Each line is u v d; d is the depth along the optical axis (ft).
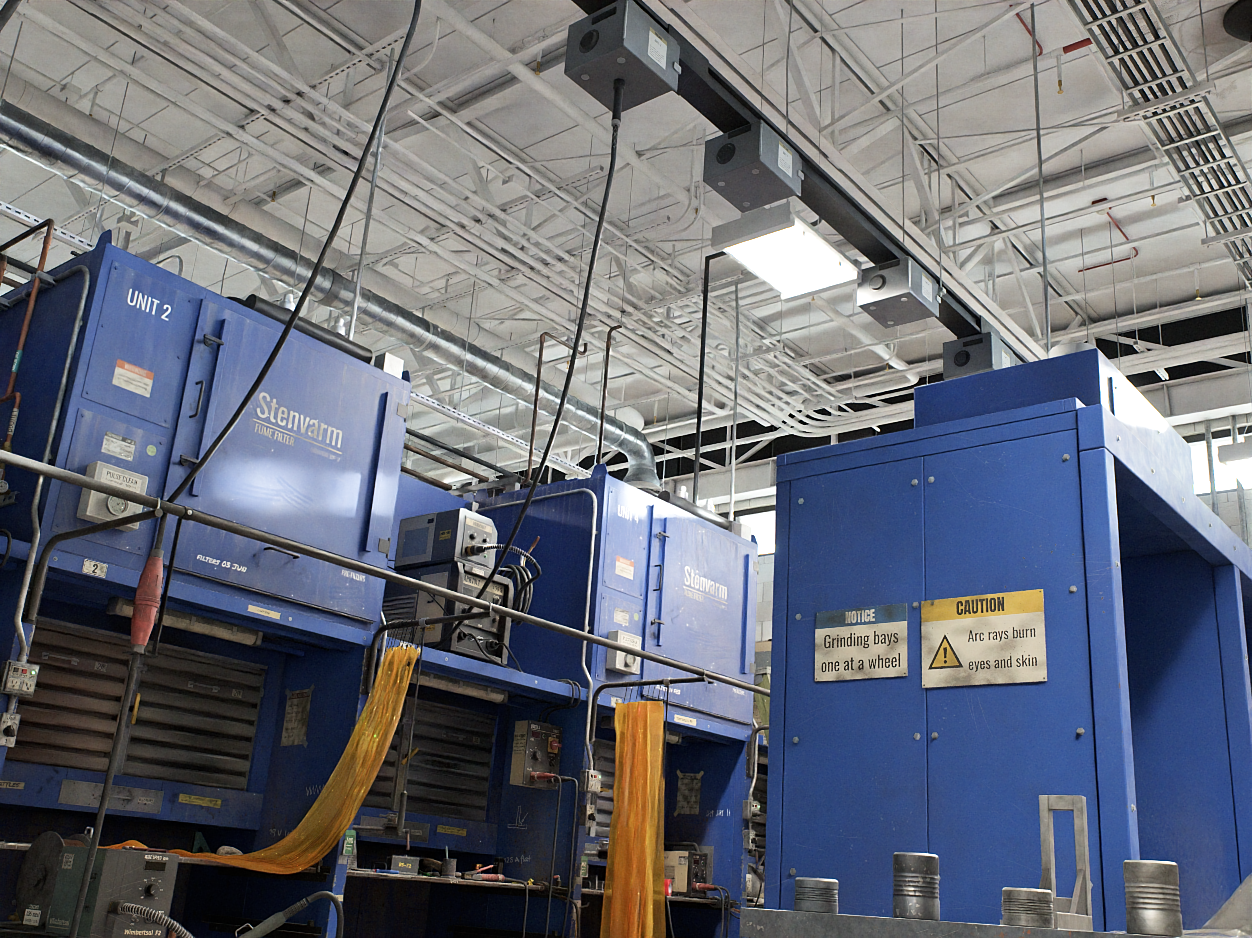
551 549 22.310
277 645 17.709
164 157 27.146
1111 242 31.254
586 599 21.294
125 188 25.171
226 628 16.302
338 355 17.642
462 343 32.074
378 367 18.500
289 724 17.800
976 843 11.949
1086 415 12.503
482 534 20.024
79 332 14.789
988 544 12.793
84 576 14.340
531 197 26.262
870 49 25.847
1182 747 15.522
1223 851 14.888
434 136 29.147
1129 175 27.635
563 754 20.702
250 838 17.590
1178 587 16.127
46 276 15.516
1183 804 15.320
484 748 21.393
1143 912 3.097
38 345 15.449
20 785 15.030
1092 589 11.939
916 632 13.011
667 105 28.117
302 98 23.532
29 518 14.136
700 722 23.053
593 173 25.381
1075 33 24.057
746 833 23.558
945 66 26.199
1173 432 18.016
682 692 22.674
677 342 34.684
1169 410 34.271
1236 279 33.757
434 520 20.055
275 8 25.878
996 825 11.879
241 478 15.985
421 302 31.754
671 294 30.238
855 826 12.794
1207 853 14.990
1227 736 15.248
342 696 17.237
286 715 17.907
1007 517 12.749
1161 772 15.589
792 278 21.405
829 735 13.296
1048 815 4.750
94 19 22.038
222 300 16.253
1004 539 12.698
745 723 24.125
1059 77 23.762
